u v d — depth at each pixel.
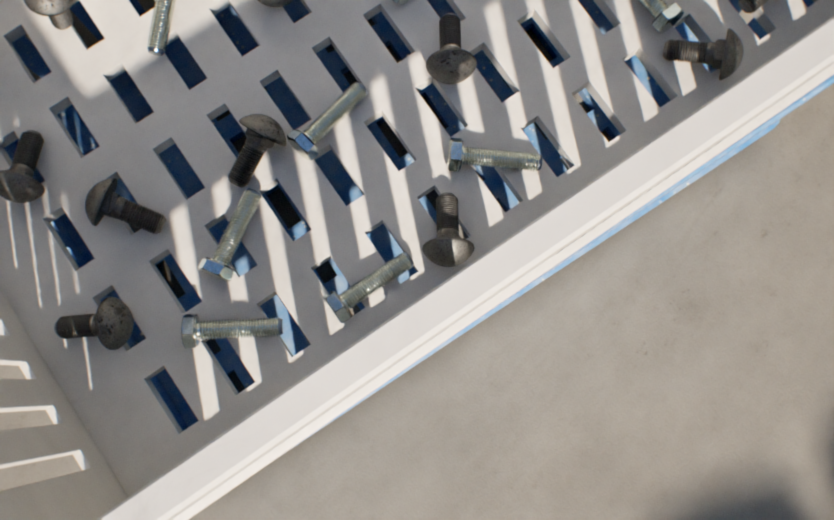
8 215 0.518
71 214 0.518
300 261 0.513
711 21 0.538
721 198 0.756
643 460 0.719
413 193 0.520
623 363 0.732
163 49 0.527
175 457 0.494
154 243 0.515
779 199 0.756
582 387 0.729
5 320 0.485
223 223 0.741
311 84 0.532
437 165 0.523
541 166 0.514
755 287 0.743
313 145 0.506
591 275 0.745
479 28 0.538
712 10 0.539
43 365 0.495
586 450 0.720
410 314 0.299
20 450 0.403
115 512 0.288
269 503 0.714
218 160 0.524
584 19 0.538
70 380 0.501
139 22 0.538
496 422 0.724
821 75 0.516
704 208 0.755
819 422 0.724
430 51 0.535
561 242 0.304
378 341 0.298
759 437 0.722
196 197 0.520
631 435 0.722
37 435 0.430
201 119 0.528
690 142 0.310
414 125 0.527
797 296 0.742
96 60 0.534
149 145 0.525
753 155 0.763
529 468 0.718
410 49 0.543
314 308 0.508
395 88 0.531
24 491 0.381
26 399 0.445
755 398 0.728
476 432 0.723
